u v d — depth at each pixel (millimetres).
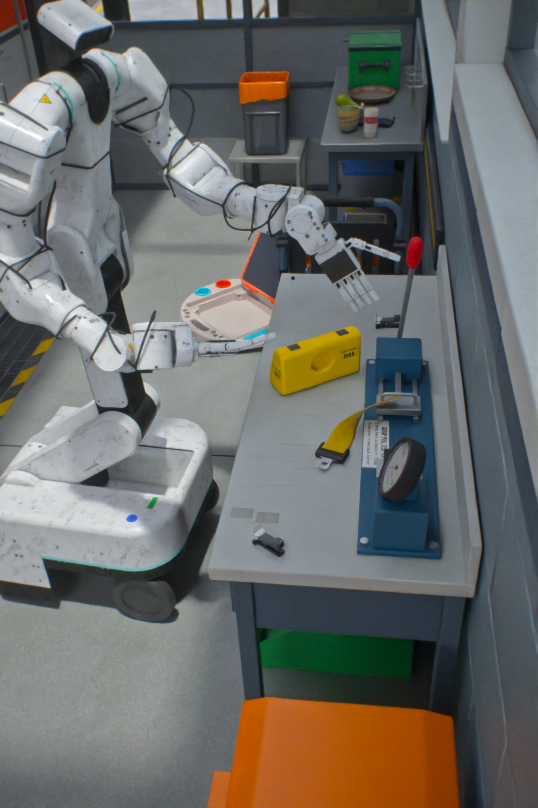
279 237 2513
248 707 1289
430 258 2771
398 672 1755
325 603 1394
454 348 1691
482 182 1300
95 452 2142
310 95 4648
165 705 2072
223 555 1357
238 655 2186
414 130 3121
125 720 2042
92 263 1781
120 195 5054
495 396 1185
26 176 1537
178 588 2390
